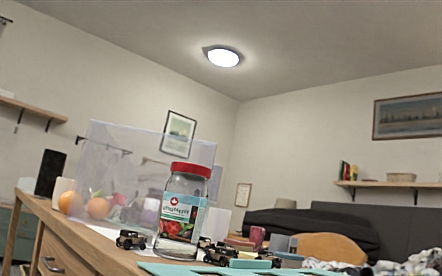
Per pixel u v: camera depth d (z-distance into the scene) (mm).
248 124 4444
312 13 2430
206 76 4027
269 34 2854
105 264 422
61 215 762
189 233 504
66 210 793
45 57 3002
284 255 639
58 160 1221
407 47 2562
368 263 2293
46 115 2841
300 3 2339
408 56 2691
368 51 2779
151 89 3812
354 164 3112
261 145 4148
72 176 3159
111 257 415
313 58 3121
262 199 3879
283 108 4043
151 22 2958
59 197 806
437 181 2461
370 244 2324
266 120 4208
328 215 2733
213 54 3312
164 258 494
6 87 2743
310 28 2637
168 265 407
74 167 3178
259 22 2696
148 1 2622
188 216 506
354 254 1872
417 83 2815
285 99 4060
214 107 4422
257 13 2572
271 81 3839
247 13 2597
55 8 2864
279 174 3795
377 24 2369
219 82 4145
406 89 2889
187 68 3882
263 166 4021
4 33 2717
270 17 2595
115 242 546
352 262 1838
